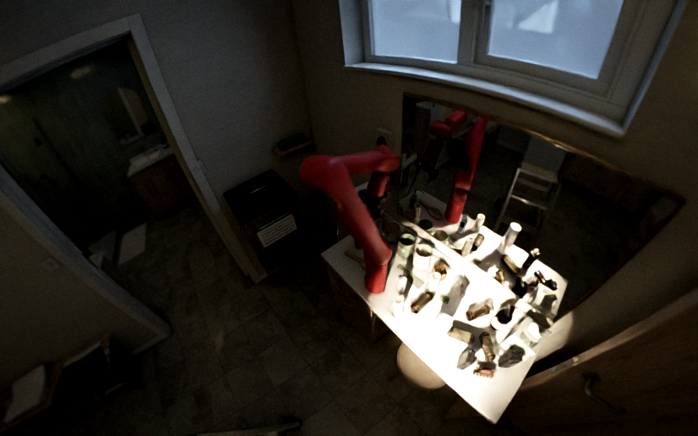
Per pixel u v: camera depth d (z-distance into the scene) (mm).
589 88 431
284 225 1430
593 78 411
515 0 475
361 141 1249
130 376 1230
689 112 214
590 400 444
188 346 1588
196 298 1948
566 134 458
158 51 838
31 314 830
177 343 1604
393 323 932
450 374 732
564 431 576
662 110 253
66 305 984
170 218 2950
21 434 778
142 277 2168
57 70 1561
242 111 1280
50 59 543
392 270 1138
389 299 1021
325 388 1340
